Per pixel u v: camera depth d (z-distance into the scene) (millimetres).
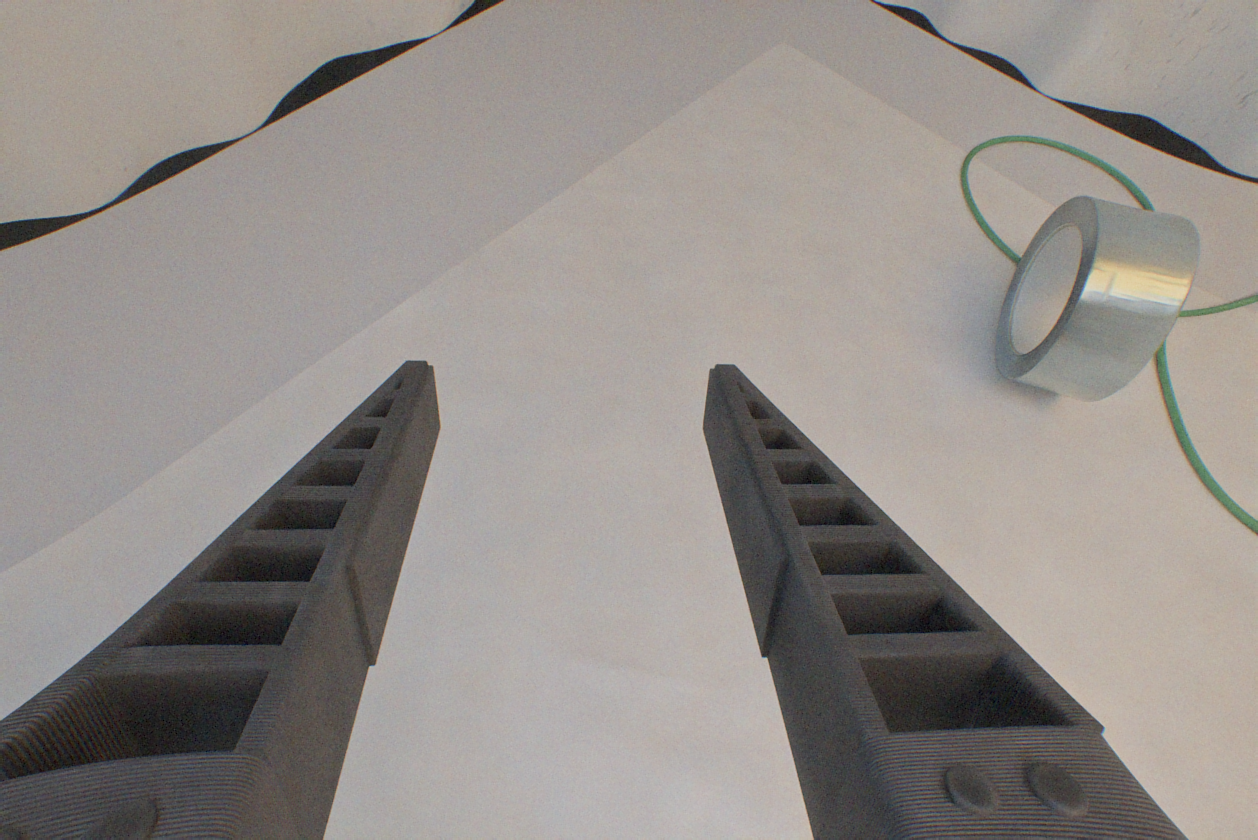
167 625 77
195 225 475
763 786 331
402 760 328
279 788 65
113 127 466
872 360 452
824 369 446
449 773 326
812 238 499
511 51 582
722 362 444
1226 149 556
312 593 79
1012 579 387
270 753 63
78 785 60
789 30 619
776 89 576
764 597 96
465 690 344
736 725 343
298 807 70
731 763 335
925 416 434
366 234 479
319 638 76
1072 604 382
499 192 504
